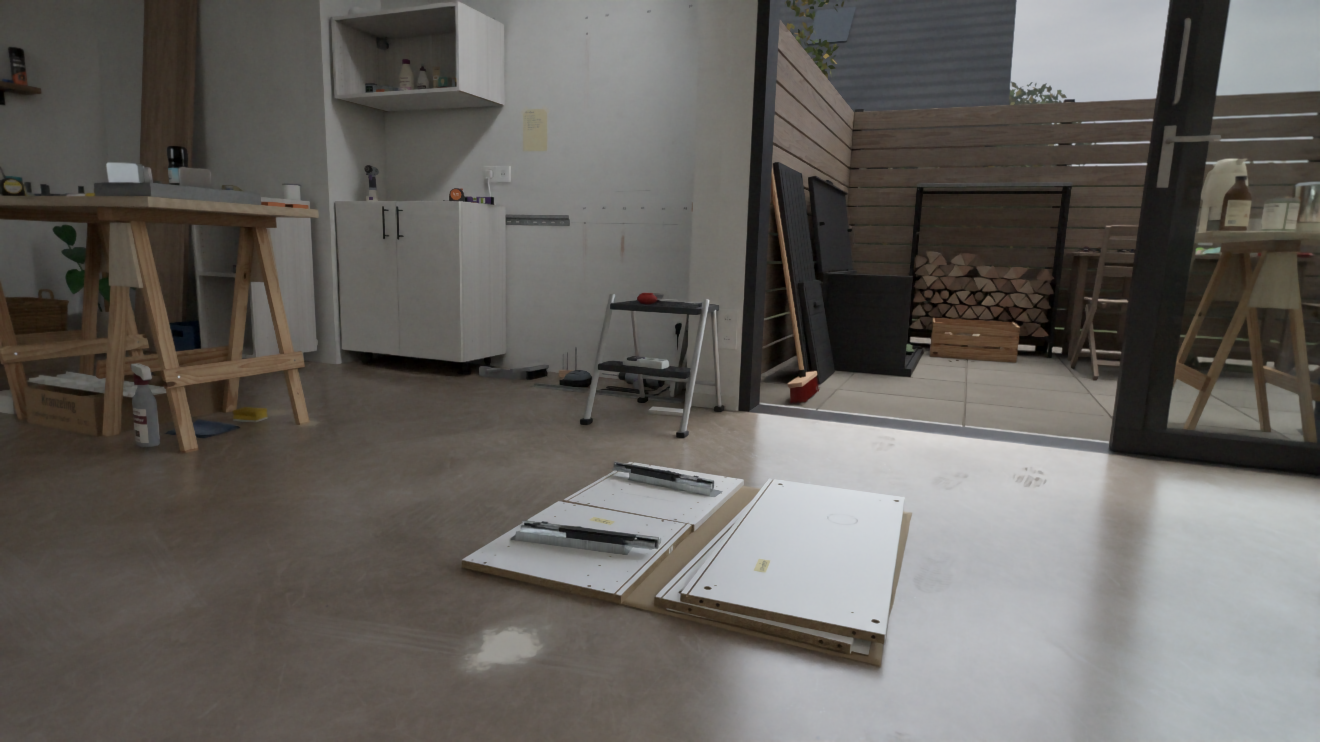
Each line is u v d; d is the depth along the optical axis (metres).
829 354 4.104
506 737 1.005
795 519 1.747
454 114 3.961
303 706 1.059
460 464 2.241
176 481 2.011
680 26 3.408
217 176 4.141
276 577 1.459
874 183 5.793
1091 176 5.217
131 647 1.199
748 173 2.956
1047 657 1.251
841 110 5.264
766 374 4.126
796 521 1.734
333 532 1.691
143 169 2.421
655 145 3.537
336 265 3.928
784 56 3.707
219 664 1.158
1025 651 1.267
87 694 1.074
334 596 1.388
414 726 1.022
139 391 2.304
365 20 3.702
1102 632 1.341
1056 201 5.322
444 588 1.433
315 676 1.133
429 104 3.857
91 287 3.041
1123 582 1.554
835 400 3.407
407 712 1.052
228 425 2.560
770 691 1.128
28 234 4.145
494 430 2.665
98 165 4.439
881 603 1.338
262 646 1.212
